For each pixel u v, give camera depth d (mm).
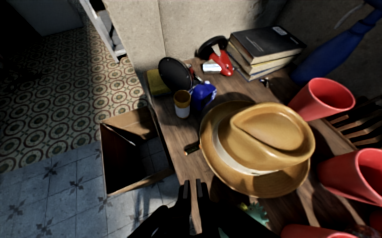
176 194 907
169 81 357
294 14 488
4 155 1023
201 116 372
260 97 412
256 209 230
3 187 912
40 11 1694
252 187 279
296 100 348
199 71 469
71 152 1043
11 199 877
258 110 261
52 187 917
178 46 475
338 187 251
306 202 270
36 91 1359
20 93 1342
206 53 467
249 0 435
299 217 257
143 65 464
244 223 90
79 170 976
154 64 479
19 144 1070
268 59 405
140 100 1321
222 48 471
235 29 513
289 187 273
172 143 330
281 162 211
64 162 1004
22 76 1415
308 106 315
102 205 868
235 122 252
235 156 260
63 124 1169
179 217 97
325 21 418
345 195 250
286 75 466
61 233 793
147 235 93
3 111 1229
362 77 386
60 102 1292
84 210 853
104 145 586
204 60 501
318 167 296
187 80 329
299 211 262
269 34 440
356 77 397
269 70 450
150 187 927
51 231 797
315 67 376
